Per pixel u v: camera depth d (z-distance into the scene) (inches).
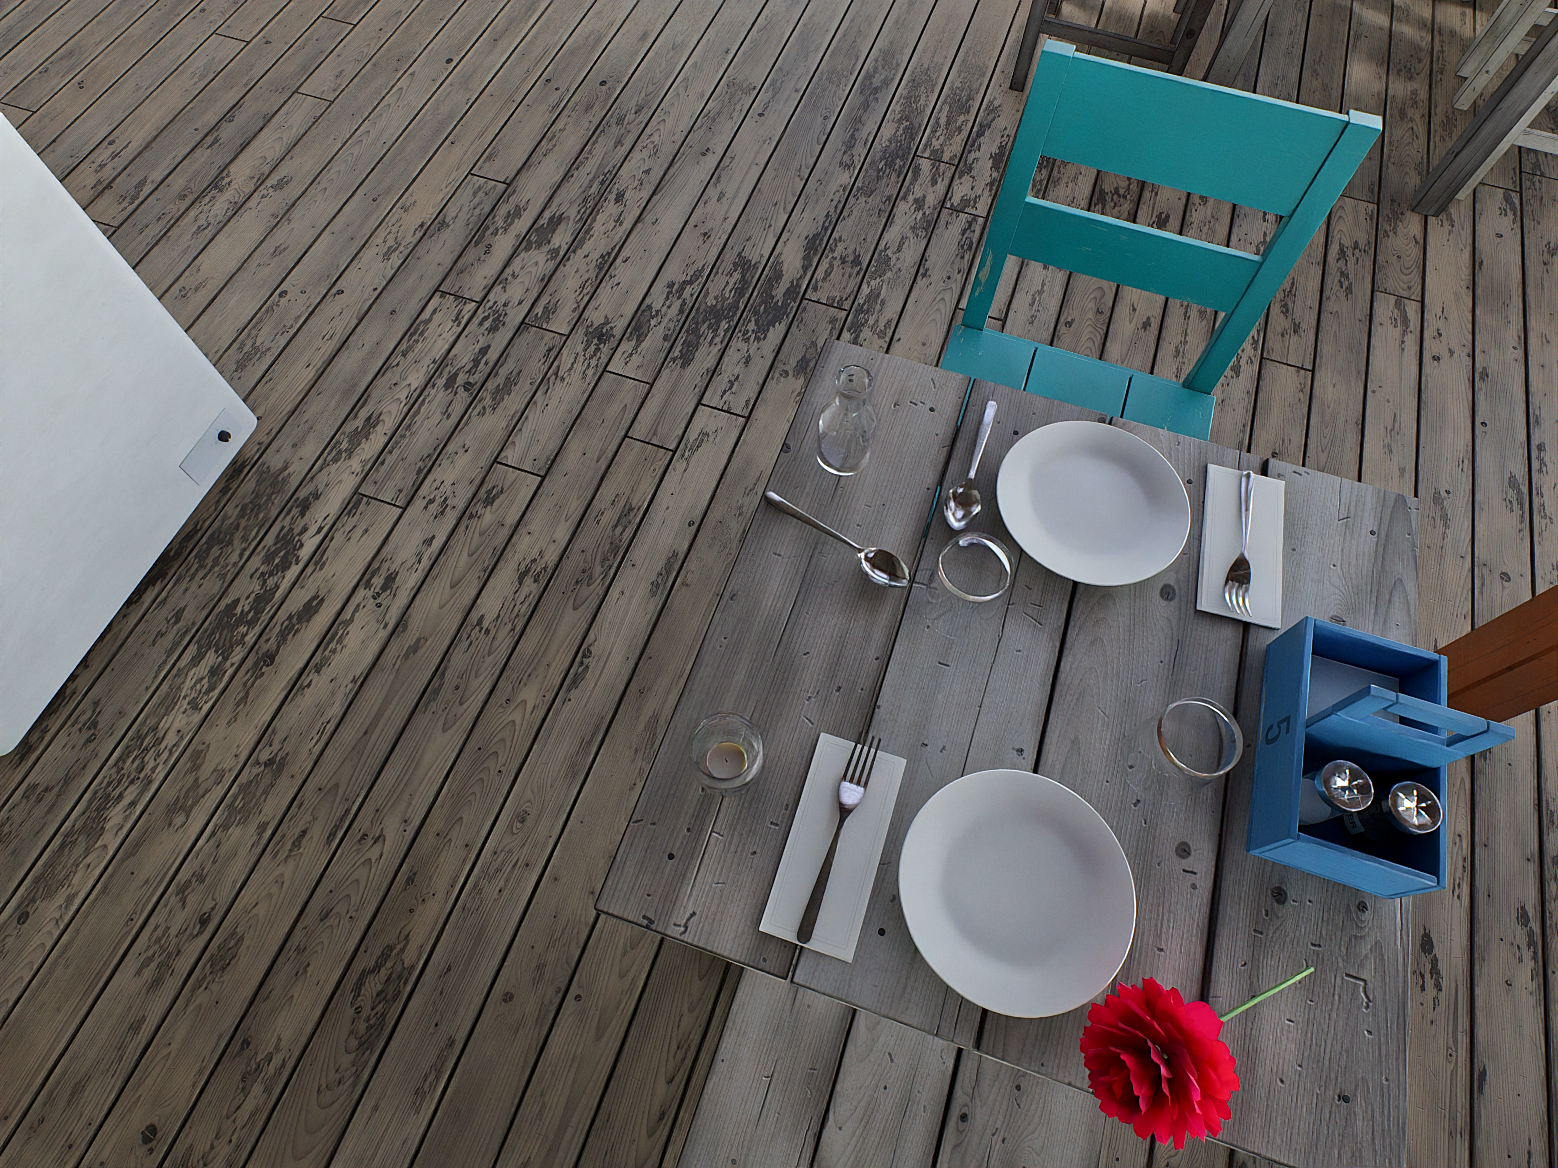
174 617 67.92
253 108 93.57
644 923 30.86
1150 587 37.00
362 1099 54.14
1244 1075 29.10
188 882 59.48
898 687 34.83
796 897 31.22
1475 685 61.98
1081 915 30.92
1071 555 37.14
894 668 35.18
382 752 63.63
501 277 83.77
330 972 57.22
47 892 59.04
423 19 100.67
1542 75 76.36
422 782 62.70
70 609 62.33
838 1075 39.29
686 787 32.96
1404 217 89.51
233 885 59.45
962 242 86.82
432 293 82.79
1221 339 53.27
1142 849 32.29
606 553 71.00
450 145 91.64
